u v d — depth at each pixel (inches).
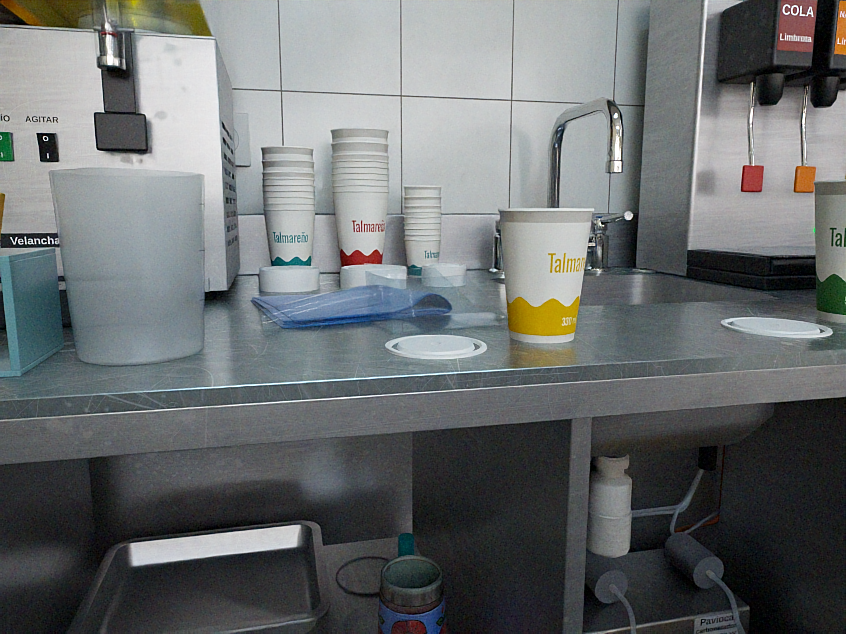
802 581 41.14
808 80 37.46
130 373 16.70
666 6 40.86
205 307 27.83
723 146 39.17
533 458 21.68
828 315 24.55
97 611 33.41
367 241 37.98
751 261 34.34
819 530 39.69
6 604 25.94
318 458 44.76
